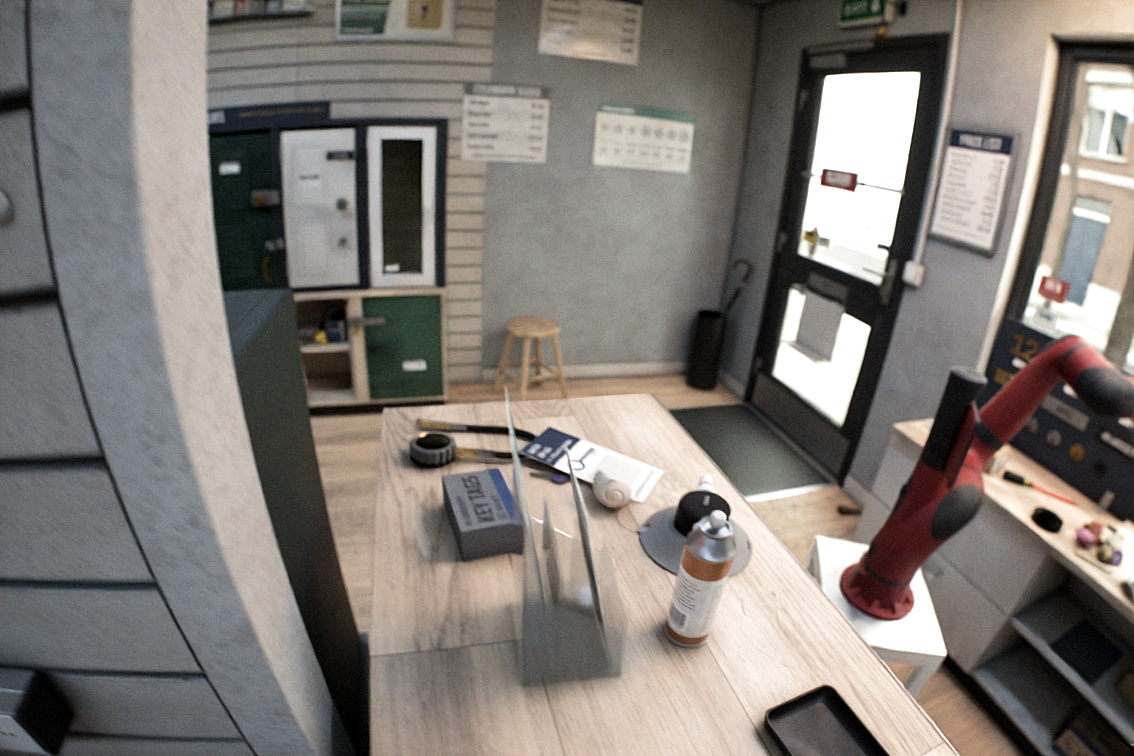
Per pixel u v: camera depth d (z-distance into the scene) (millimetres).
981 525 1363
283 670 365
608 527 718
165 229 225
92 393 225
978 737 1229
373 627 523
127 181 191
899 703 464
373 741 404
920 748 412
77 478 239
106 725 323
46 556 249
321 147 2114
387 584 582
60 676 289
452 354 3142
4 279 183
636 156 2918
